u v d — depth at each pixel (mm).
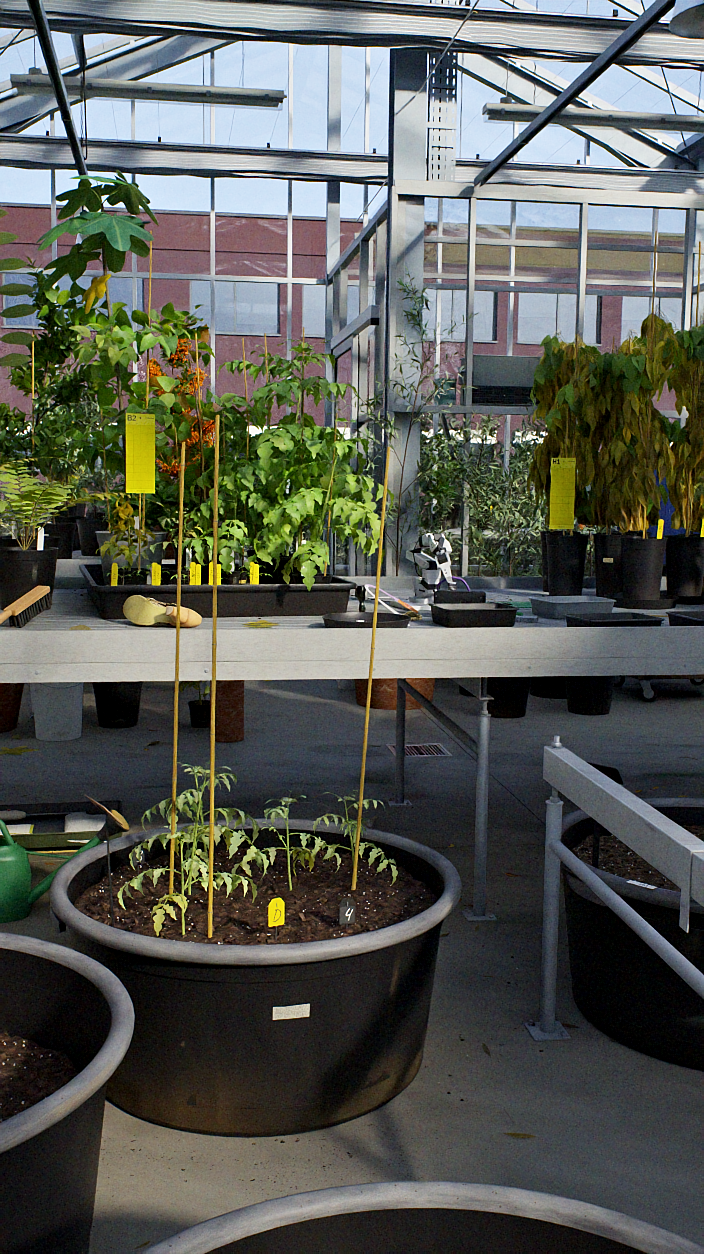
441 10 6235
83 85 6288
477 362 6898
